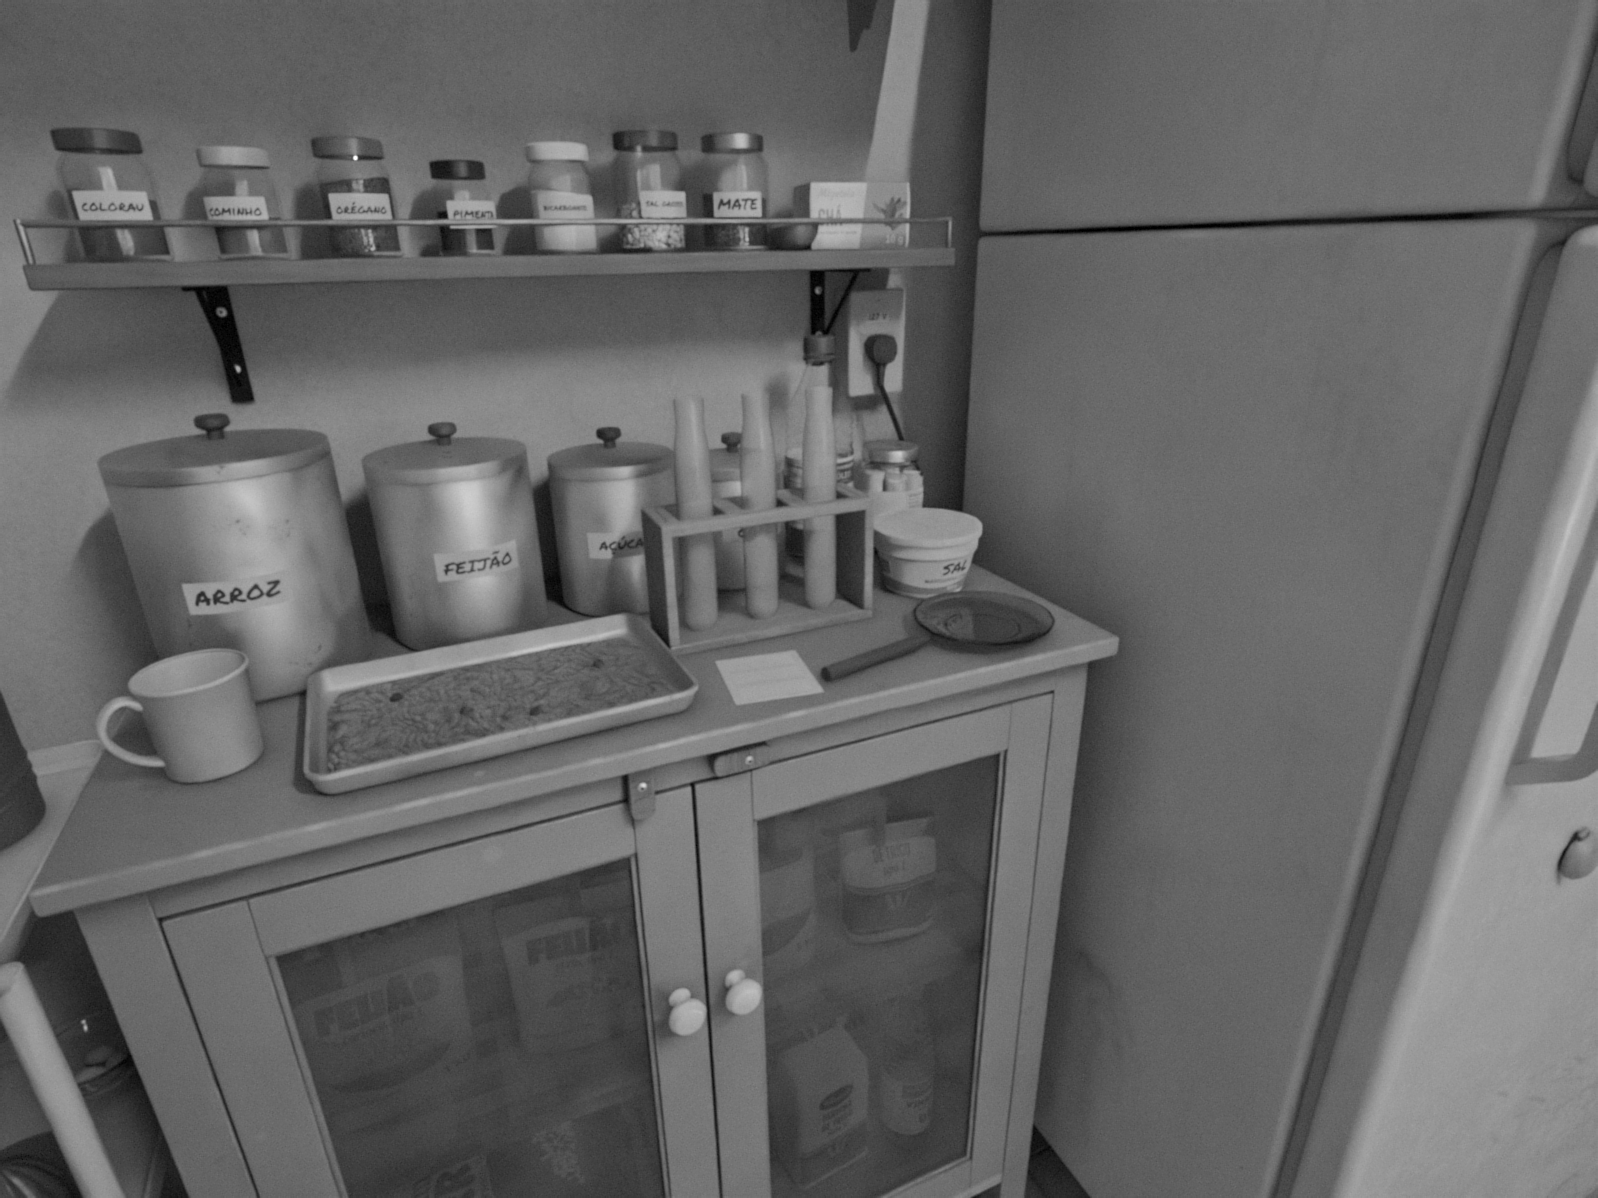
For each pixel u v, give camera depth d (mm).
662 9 866
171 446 702
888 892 972
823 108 962
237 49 745
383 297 850
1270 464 715
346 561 773
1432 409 596
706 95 909
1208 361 752
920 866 985
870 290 1012
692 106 907
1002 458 1034
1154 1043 962
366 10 772
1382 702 663
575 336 935
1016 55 901
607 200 904
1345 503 663
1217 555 778
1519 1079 848
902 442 1071
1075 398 907
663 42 877
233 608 699
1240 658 774
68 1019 957
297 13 754
